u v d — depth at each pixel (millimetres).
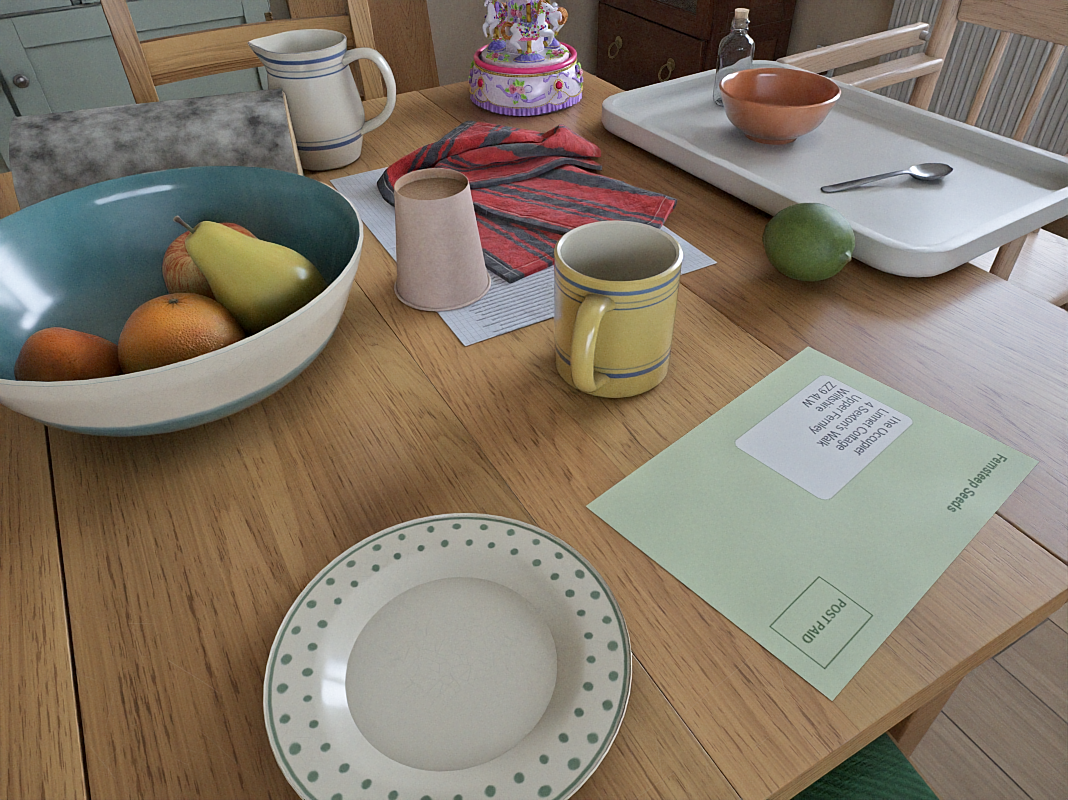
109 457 483
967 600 390
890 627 379
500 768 320
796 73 833
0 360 489
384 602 389
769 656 368
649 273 527
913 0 2067
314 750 323
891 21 2149
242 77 2041
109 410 411
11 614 395
